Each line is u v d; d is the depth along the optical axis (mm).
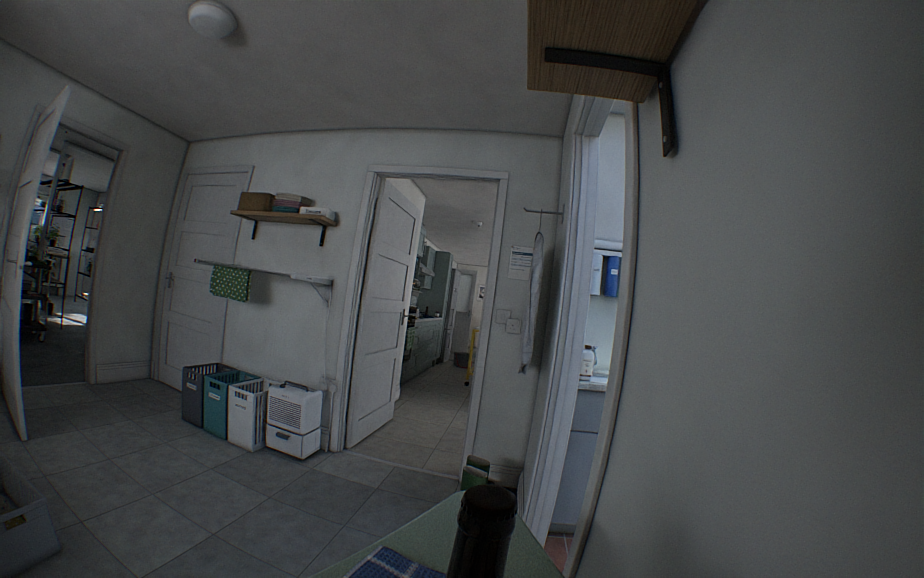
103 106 1787
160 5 1045
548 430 1418
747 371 221
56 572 384
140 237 2452
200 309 2597
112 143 1970
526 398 2134
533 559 353
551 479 1388
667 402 359
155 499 1110
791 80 170
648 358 446
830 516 97
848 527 81
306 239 2479
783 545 121
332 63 1696
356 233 2407
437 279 6490
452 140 2398
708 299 305
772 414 179
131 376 2369
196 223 2691
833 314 139
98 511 817
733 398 232
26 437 873
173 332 2630
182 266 2685
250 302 2500
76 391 1691
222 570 881
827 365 137
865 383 104
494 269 2241
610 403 541
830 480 108
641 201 554
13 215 1148
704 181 329
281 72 1772
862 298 116
